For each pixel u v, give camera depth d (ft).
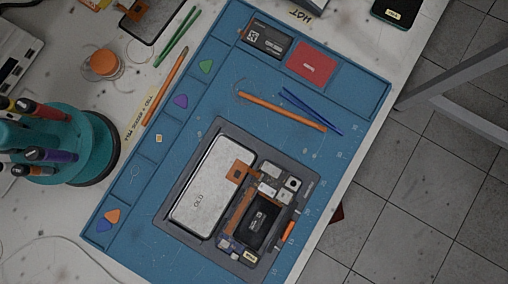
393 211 4.097
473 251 4.045
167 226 1.550
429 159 4.173
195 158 1.588
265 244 1.534
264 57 1.671
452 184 4.136
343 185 1.603
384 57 1.680
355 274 4.009
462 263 4.021
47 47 1.690
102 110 1.650
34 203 1.596
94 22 1.705
